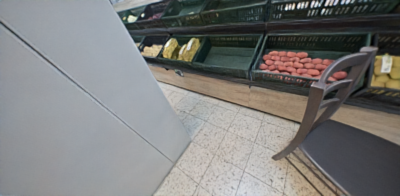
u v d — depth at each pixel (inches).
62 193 19.37
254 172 38.99
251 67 40.84
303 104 39.08
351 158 22.95
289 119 49.20
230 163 42.28
